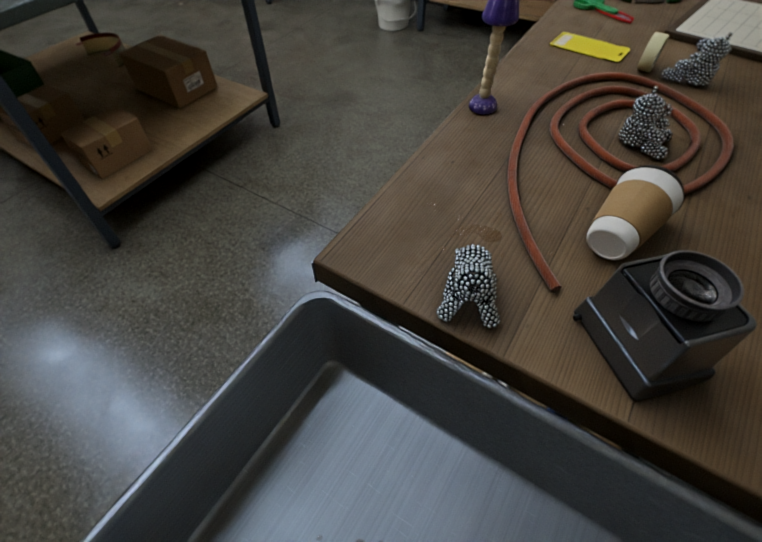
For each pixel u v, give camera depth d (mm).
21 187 1989
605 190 517
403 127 2158
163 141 1826
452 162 565
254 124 2240
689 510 312
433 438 483
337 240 485
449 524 429
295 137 2146
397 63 2599
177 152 1769
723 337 298
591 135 589
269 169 1989
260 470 470
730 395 352
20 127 1269
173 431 1229
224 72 2629
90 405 1291
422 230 488
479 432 439
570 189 521
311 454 478
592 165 548
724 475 316
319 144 2098
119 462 1181
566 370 373
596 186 522
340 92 2409
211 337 1423
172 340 1423
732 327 303
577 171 542
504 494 444
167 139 1834
